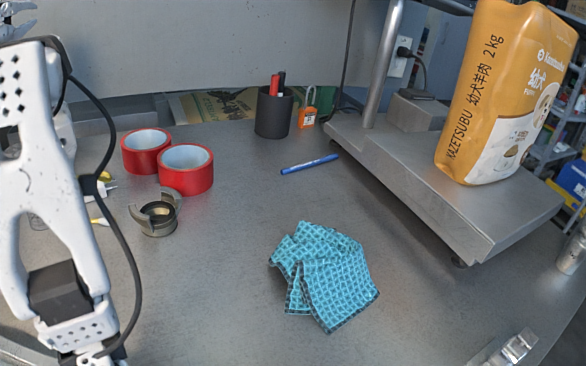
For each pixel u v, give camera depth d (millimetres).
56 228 130
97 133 766
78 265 142
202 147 522
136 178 502
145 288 337
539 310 387
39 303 128
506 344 283
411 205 512
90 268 145
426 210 465
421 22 821
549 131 2354
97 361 155
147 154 491
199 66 634
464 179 467
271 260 397
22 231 355
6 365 181
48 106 117
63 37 457
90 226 145
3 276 114
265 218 475
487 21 367
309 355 308
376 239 474
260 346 308
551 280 444
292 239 406
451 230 426
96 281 149
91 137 588
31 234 355
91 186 153
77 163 508
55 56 147
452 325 358
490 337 345
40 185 120
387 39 591
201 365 278
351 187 581
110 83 560
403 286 404
